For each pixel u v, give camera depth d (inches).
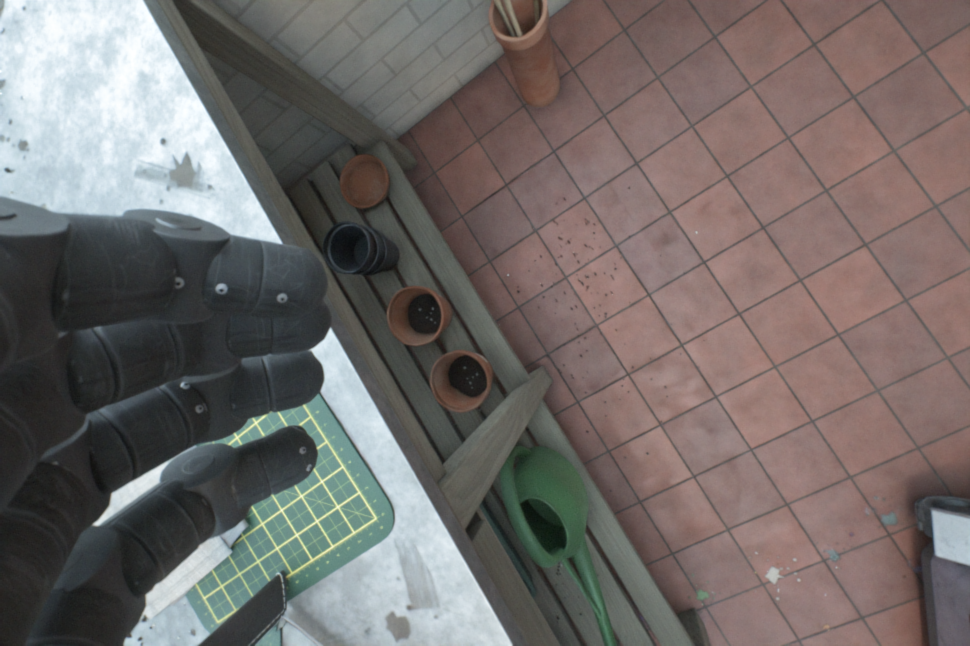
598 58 46.02
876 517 41.63
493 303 49.94
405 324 40.86
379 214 43.66
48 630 4.37
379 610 15.04
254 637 14.25
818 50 41.18
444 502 15.06
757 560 44.33
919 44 39.27
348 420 15.02
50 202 18.00
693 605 46.02
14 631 3.49
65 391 4.23
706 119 43.76
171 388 5.90
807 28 41.32
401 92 44.98
